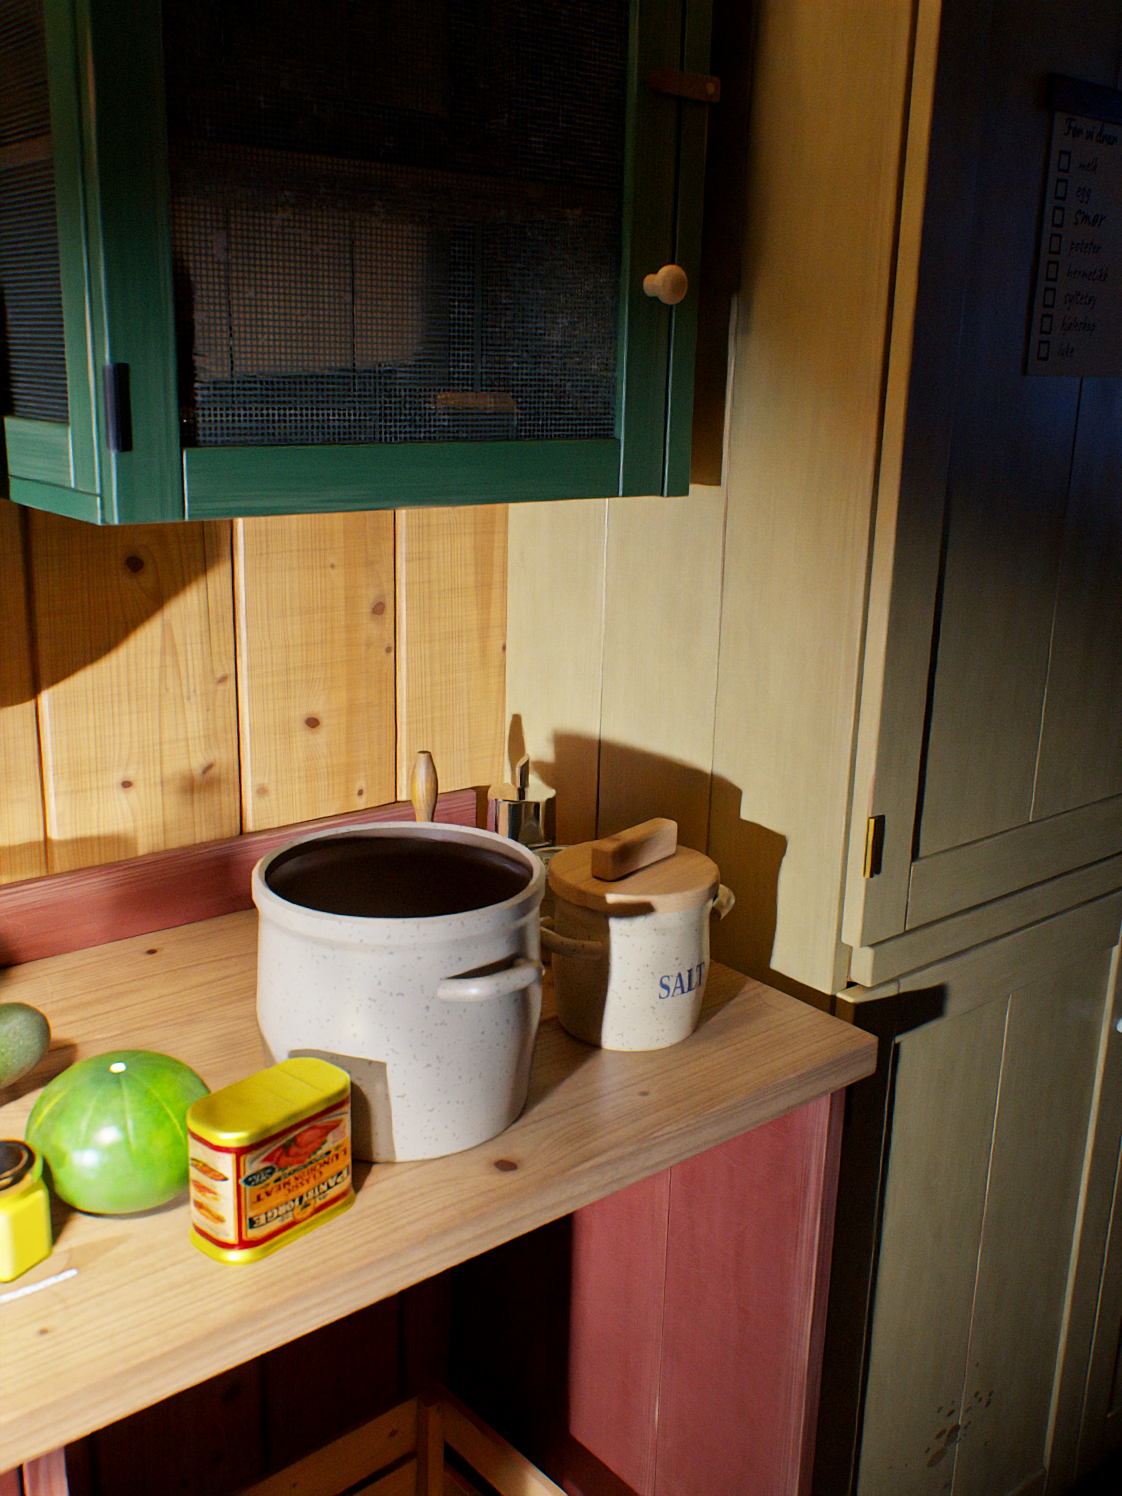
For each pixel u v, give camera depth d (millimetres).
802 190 1091
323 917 869
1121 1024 1494
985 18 1015
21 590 1151
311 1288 797
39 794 1198
